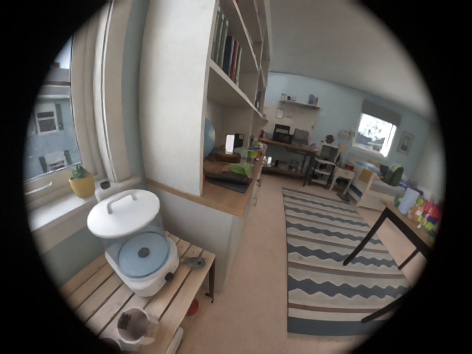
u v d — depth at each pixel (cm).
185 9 20.7
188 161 37.2
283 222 144.1
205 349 36.8
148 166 44.4
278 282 78.0
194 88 28.8
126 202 22.5
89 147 30.3
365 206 182.7
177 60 27.1
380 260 83.4
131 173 42.1
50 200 19.2
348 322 43.2
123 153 36.0
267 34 87.6
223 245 46.3
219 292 68.4
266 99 270.3
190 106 30.9
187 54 25.9
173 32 24.2
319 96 231.0
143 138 40.4
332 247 108.0
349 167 214.7
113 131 30.7
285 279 80.2
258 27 59.2
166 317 19.6
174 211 48.4
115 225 16.9
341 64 140.7
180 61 27.0
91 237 28.0
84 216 25.2
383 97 171.6
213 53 31.8
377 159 224.8
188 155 36.4
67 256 19.4
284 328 48.4
